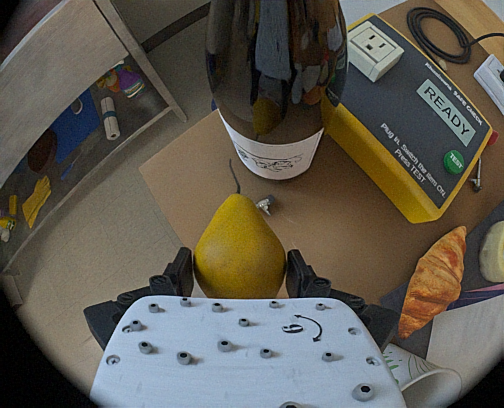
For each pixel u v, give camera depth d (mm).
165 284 121
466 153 213
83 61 588
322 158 280
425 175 208
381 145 218
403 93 231
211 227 170
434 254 227
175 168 280
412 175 209
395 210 263
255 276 147
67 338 936
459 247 219
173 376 52
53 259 1077
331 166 277
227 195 271
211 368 58
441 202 201
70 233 1124
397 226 258
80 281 1050
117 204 1171
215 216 178
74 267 1071
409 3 352
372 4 543
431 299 198
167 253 1106
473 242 244
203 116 1288
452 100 229
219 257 150
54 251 1091
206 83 1341
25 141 590
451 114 224
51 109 609
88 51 576
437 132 219
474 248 242
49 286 1026
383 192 268
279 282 159
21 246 903
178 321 81
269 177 239
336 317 91
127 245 1114
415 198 211
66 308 996
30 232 925
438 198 202
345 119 228
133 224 1143
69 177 1006
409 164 211
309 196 269
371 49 221
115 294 1041
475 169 272
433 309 197
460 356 199
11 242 902
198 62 1383
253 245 155
